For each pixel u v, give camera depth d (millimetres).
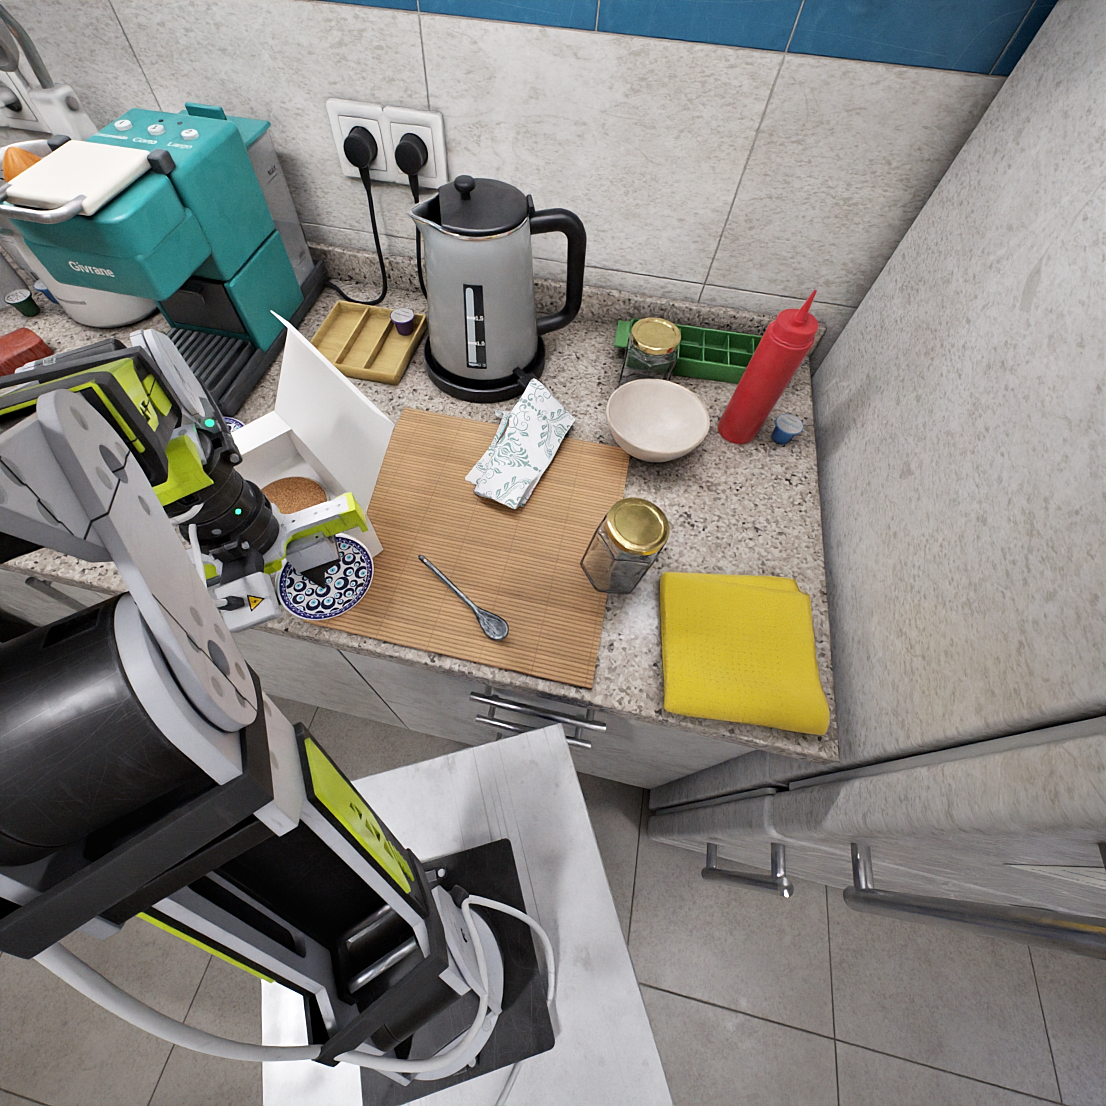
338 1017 247
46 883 132
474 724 988
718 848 983
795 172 607
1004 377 414
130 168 509
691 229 684
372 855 216
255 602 376
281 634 567
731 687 497
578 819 462
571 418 684
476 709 864
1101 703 294
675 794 1053
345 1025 249
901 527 505
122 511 136
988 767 355
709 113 579
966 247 497
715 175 627
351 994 262
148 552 139
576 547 603
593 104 596
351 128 665
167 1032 161
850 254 667
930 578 450
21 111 744
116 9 622
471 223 550
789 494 653
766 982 1114
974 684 381
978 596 394
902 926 1169
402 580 576
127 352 238
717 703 491
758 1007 1093
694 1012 1086
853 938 1156
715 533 621
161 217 528
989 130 499
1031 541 358
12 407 154
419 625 550
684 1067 1043
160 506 167
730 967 1126
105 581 572
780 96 554
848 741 517
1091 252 360
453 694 806
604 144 626
